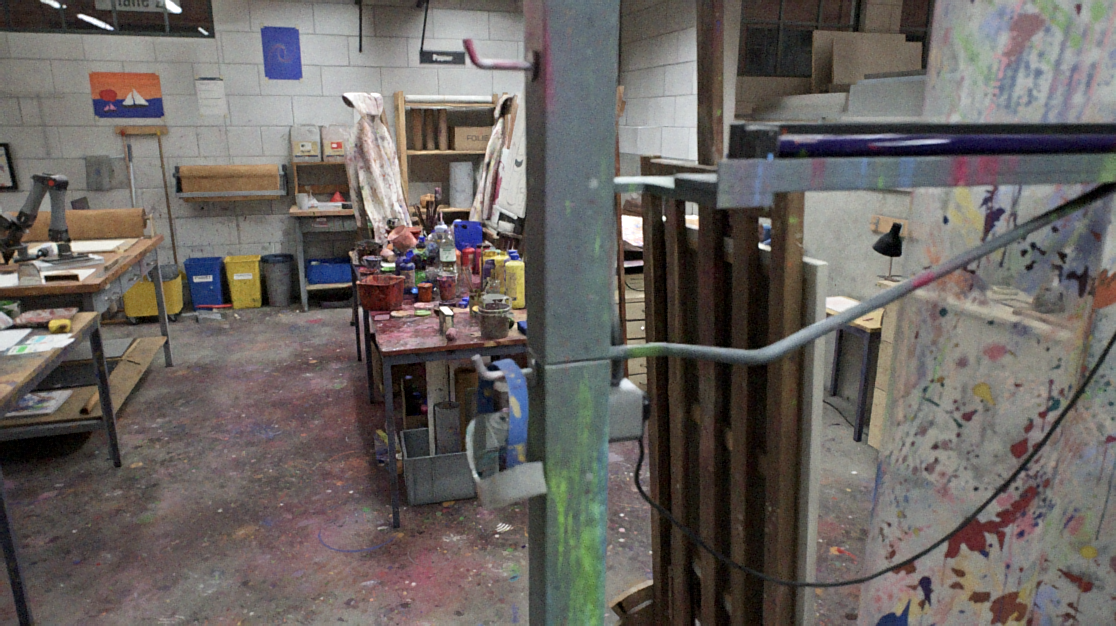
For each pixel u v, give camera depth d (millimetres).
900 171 712
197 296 6068
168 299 5713
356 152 5082
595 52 738
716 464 1451
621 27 6853
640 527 2887
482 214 5424
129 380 3903
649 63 6342
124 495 3125
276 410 4042
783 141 690
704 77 1270
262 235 6386
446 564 2645
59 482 3236
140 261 4167
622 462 3435
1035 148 782
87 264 3617
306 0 6032
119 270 3583
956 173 733
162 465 3397
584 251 789
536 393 852
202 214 6200
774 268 1132
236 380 4505
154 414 3984
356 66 6277
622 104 3312
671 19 5895
